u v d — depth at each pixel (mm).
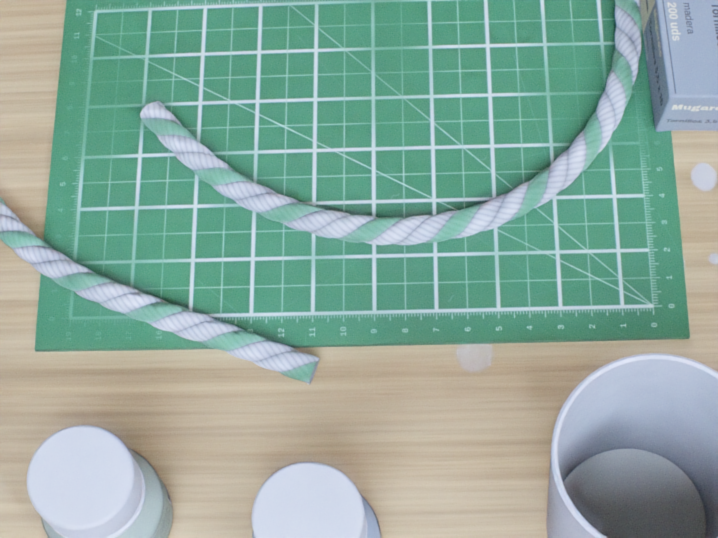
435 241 651
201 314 638
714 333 637
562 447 557
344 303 648
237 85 691
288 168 674
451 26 698
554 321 639
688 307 642
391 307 646
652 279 644
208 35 703
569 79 684
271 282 653
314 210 653
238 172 674
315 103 686
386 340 640
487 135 675
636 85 681
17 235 656
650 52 672
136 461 595
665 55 649
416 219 649
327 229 650
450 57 691
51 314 652
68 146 684
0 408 641
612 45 690
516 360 637
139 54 701
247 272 655
